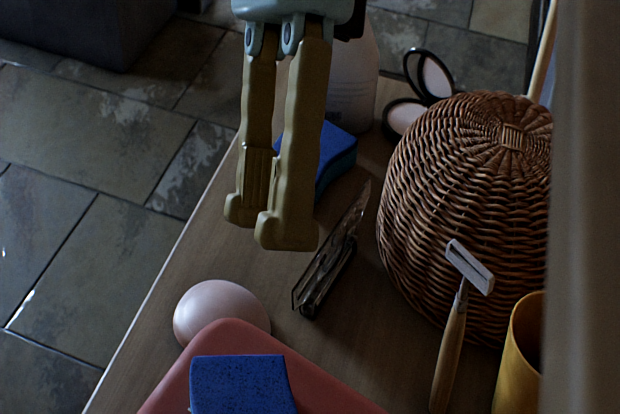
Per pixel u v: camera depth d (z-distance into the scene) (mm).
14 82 2190
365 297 636
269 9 361
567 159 114
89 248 1735
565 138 121
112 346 1544
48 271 1676
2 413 1417
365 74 755
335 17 359
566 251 99
